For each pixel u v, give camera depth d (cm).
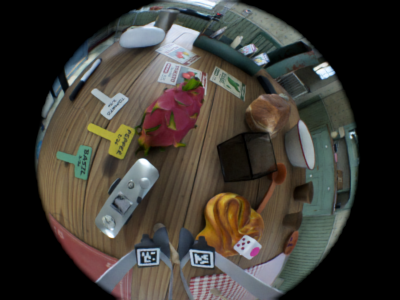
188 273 18.8
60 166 13.1
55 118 12.7
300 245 114.9
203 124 26.5
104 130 18.2
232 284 21.2
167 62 26.1
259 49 121.9
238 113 31.6
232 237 19.1
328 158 97.8
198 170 24.2
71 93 13.9
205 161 25.1
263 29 80.9
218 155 26.5
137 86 22.2
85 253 10.9
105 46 84.8
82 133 16.4
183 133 18.4
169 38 29.0
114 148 18.6
